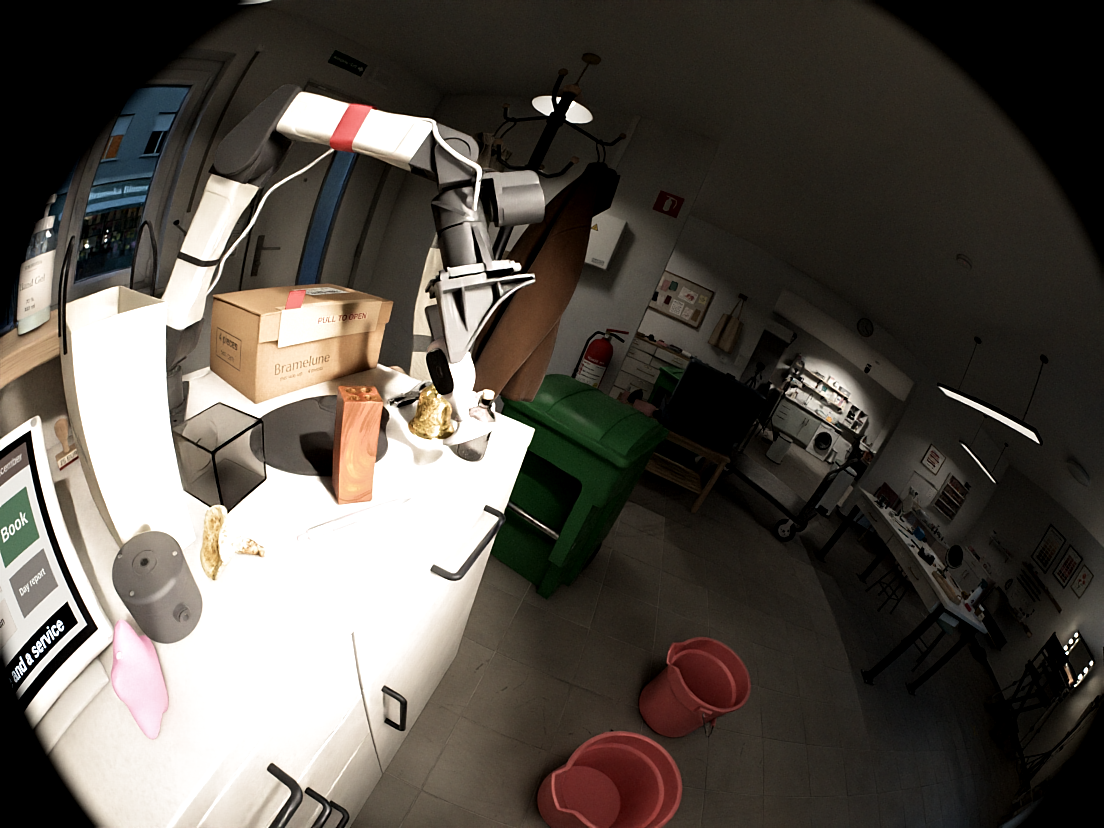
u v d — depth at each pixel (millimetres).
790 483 4549
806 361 7158
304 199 1358
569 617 1508
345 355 575
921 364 3062
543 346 965
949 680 1773
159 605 132
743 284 3460
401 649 451
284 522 299
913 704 1463
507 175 312
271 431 390
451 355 352
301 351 471
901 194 844
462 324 347
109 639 90
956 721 1300
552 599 1565
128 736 66
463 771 822
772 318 6996
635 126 1480
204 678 146
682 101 1114
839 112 599
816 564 2756
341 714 304
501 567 1622
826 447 7264
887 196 951
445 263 346
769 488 2994
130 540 139
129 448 134
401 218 2086
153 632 132
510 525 1557
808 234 2124
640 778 823
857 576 2877
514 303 858
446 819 667
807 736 1199
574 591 1650
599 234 1821
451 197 308
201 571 209
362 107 198
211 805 87
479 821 693
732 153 1494
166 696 105
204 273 245
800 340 7001
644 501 2601
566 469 1222
